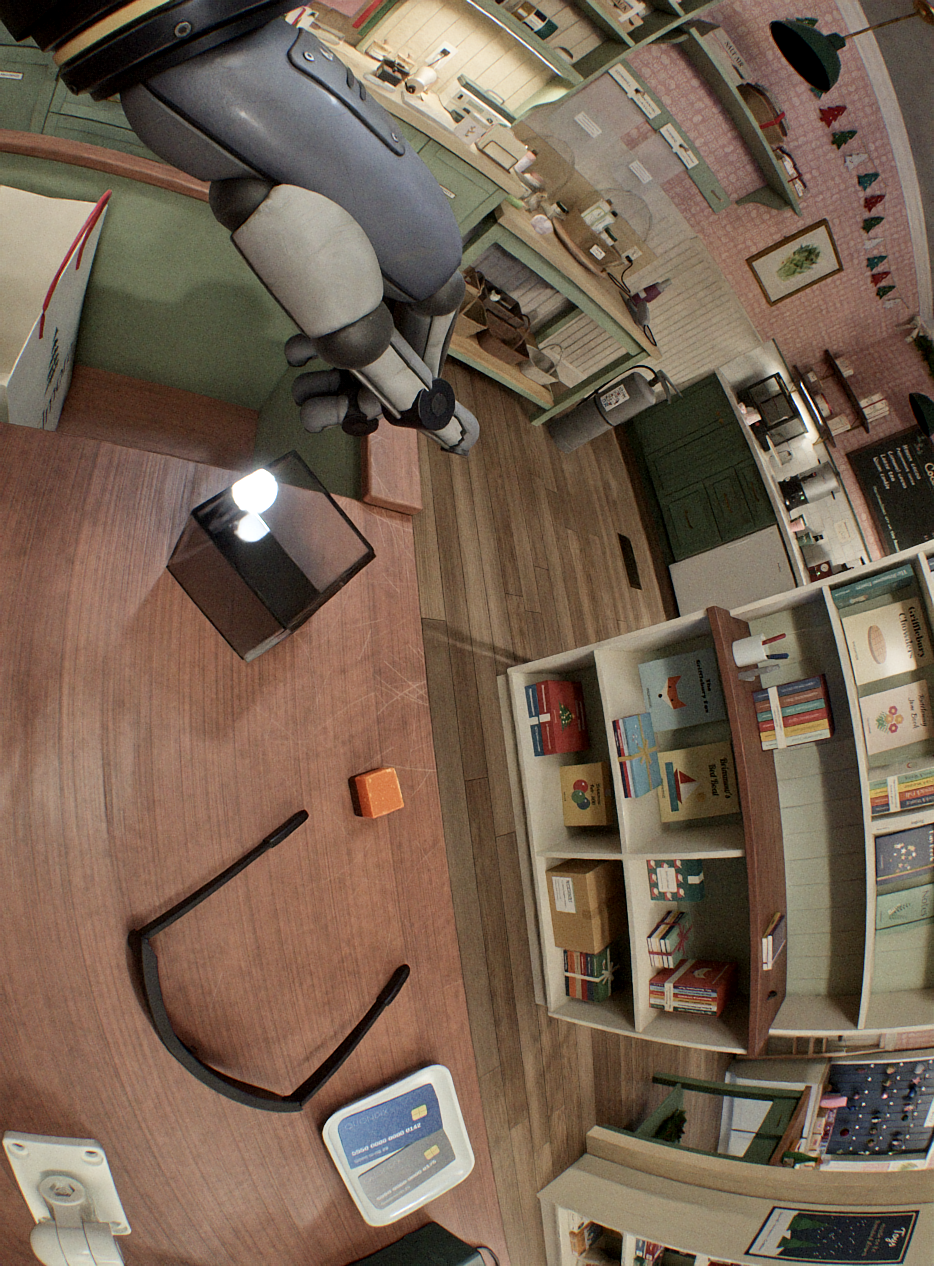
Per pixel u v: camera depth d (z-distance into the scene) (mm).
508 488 2177
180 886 211
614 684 1435
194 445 611
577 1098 1347
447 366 2162
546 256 1460
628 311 1891
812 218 1603
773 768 1210
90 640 219
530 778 1577
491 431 2232
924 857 806
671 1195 830
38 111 481
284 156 64
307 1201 149
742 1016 983
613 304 1735
